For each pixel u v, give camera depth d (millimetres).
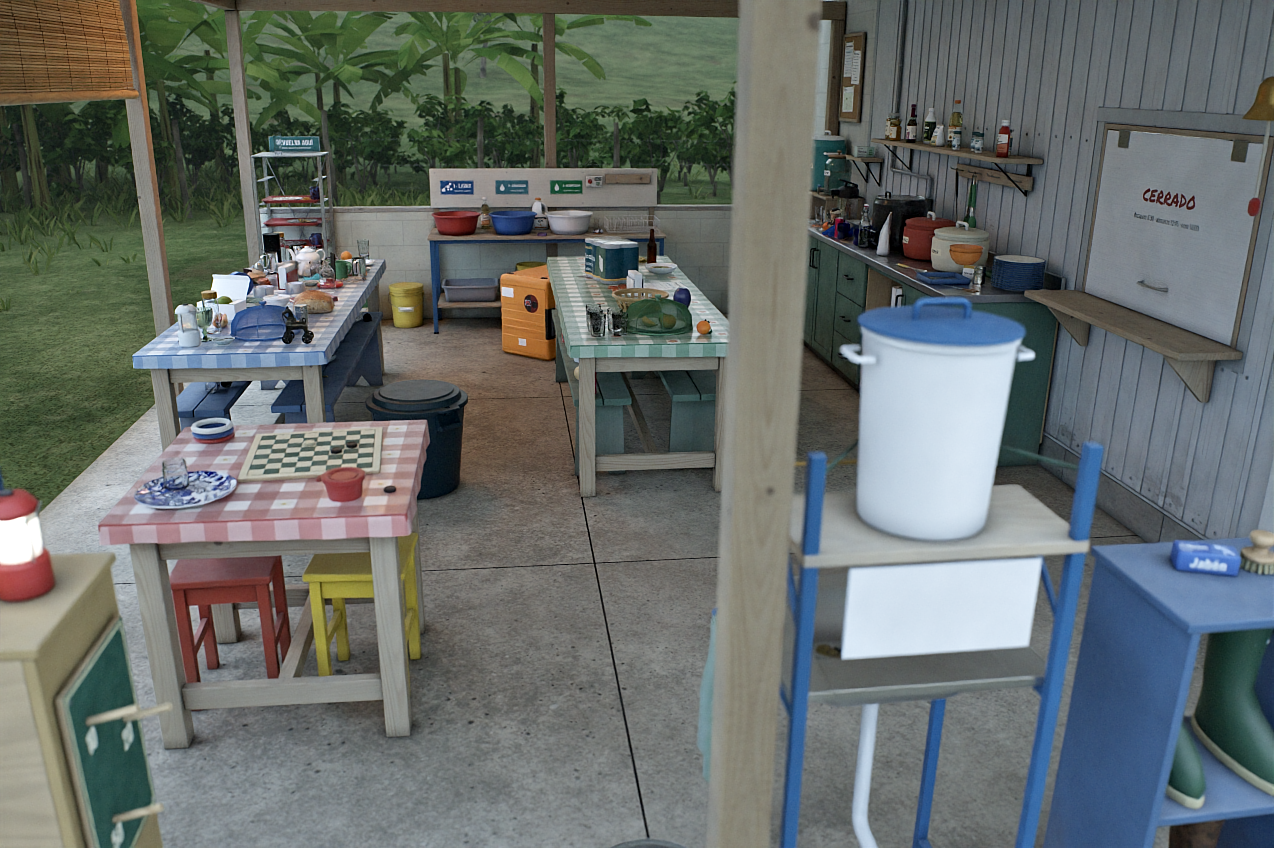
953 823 2668
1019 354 1685
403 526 2719
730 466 1509
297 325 4418
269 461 3027
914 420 1637
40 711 1561
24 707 1556
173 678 2847
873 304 6087
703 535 4382
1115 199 4507
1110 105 4521
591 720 3096
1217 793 2024
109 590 1839
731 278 1463
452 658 3419
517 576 3997
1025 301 4939
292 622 3628
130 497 2781
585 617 3697
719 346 4553
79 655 1698
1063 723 3096
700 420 5056
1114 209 4517
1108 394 4626
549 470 5092
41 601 1667
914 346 1594
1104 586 2085
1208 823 2209
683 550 4239
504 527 4435
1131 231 4397
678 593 3880
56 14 4418
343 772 2839
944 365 1591
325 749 2937
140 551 2716
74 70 4585
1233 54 3720
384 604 2859
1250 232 3670
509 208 8106
